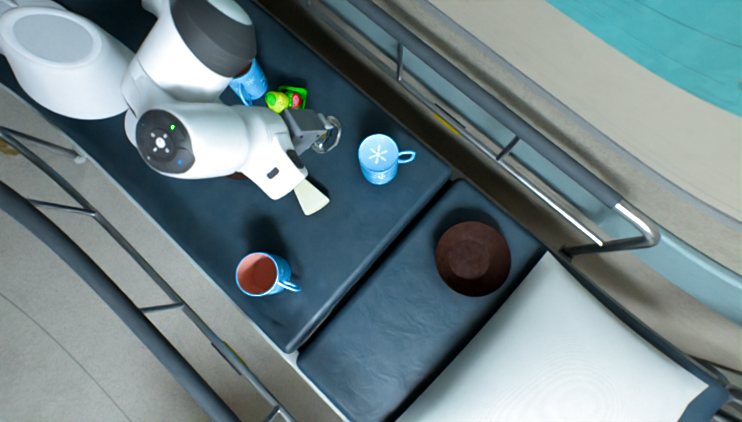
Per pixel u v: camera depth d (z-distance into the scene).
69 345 1.725
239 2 1.162
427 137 1.491
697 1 0.461
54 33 0.754
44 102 0.802
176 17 0.416
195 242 1.031
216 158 0.441
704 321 1.103
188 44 0.422
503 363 0.842
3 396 1.704
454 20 0.832
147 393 1.672
